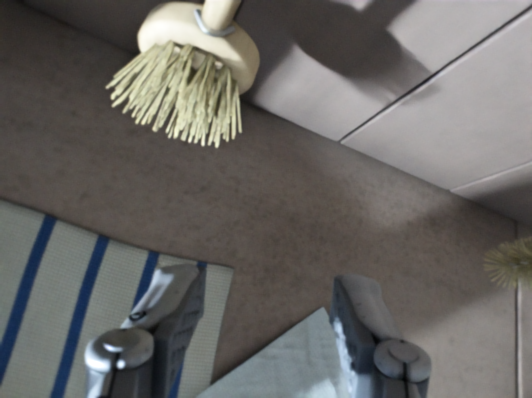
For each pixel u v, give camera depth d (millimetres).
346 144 332
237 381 243
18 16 255
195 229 263
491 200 371
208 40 154
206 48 156
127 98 269
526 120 260
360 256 311
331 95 277
